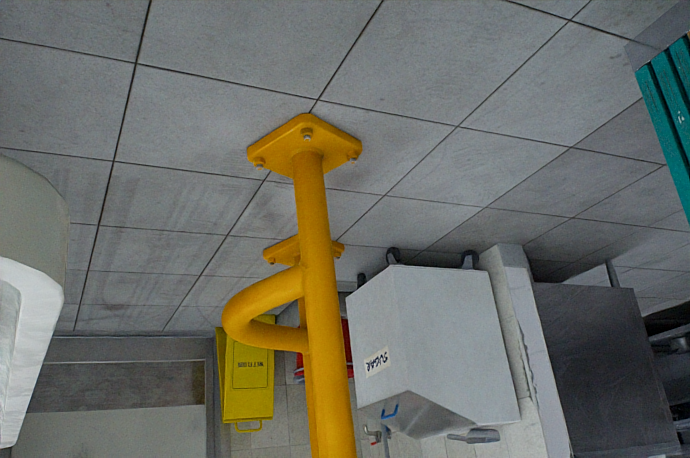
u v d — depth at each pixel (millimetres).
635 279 3128
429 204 2008
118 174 1618
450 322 2230
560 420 2199
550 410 2198
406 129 1567
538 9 1221
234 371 2862
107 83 1279
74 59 1202
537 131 1654
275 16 1154
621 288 2665
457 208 2064
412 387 2050
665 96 1241
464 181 1881
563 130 1665
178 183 1696
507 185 1942
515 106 1528
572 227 2350
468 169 1810
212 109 1399
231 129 1481
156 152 1540
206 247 2134
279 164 1595
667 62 1242
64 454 2721
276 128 1497
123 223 1889
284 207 1908
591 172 1925
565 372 2329
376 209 1998
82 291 2405
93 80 1265
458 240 2345
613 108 1590
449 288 2293
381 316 2252
